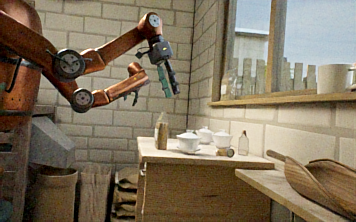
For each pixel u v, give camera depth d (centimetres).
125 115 235.8
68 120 230.1
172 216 91.5
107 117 234.0
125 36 98.5
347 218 52.9
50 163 174.0
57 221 177.5
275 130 97.2
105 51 93.9
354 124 65.2
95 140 232.3
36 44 81.0
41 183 177.3
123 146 235.2
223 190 93.7
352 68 69.1
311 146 78.4
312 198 58.4
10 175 163.0
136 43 100.2
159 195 91.1
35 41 81.0
